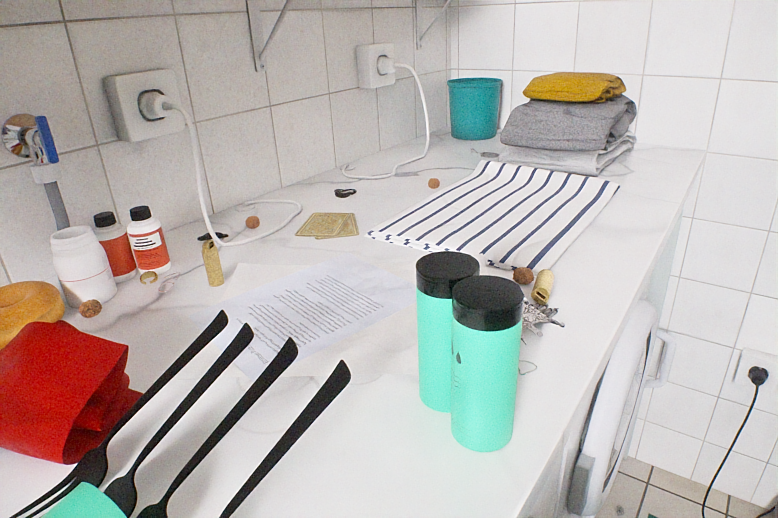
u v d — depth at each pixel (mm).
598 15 1045
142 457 311
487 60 1229
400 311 504
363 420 370
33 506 305
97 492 260
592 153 870
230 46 757
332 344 457
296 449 347
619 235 648
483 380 309
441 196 795
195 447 352
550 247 611
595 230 666
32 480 326
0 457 345
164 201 726
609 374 826
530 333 460
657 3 973
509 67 1203
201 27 711
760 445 1183
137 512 303
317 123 947
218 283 571
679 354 1223
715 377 1190
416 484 316
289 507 304
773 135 942
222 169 797
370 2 990
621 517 1248
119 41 622
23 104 551
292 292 549
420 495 308
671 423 1306
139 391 409
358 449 345
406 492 311
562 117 876
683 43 974
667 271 1145
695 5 936
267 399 395
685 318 1182
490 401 316
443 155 1059
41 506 307
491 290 307
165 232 735
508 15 1156
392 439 352
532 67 1171
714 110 986
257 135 839
